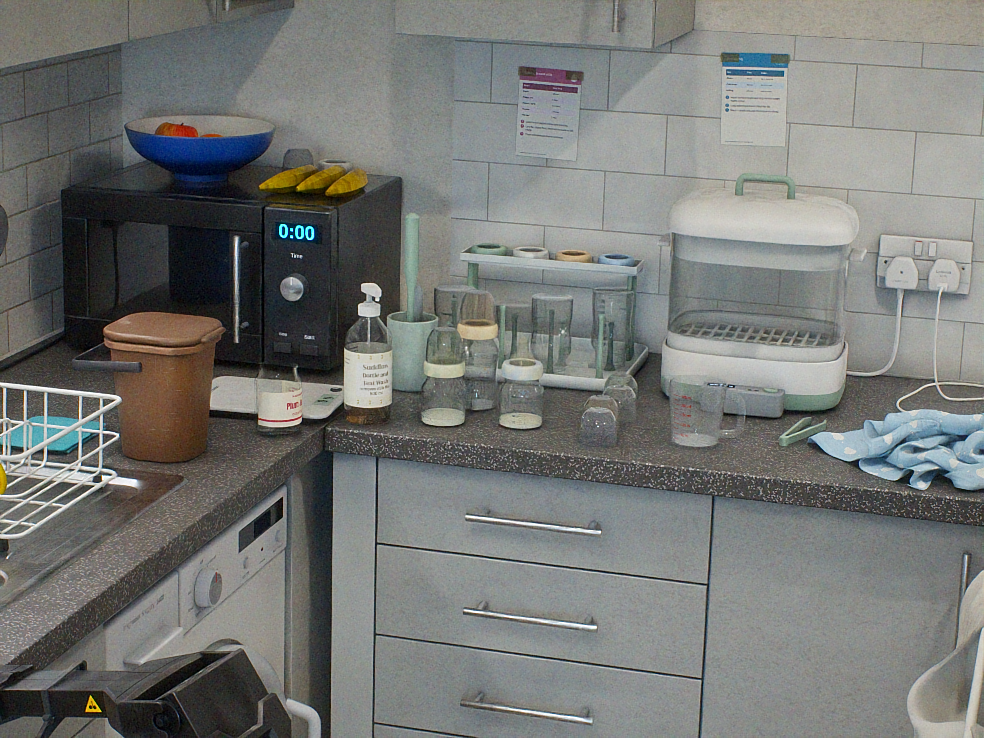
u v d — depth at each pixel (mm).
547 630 3053
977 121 3270
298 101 3587
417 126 3538
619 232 3474
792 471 2889
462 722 3128
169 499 2696
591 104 3435
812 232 3088
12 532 2569
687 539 2959
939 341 3369
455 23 3132
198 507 2668
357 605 3130
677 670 3011
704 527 2948
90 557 2481
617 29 3023
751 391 3136
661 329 3493
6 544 2496
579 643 3044
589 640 3038
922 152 3305
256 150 3395
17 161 3336
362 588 3121
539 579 3037
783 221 3097
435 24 3141
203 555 2762
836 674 2945
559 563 3022
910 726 2933
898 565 2882
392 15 3503
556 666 3063
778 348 3148
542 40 3102
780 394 3127
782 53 3329
